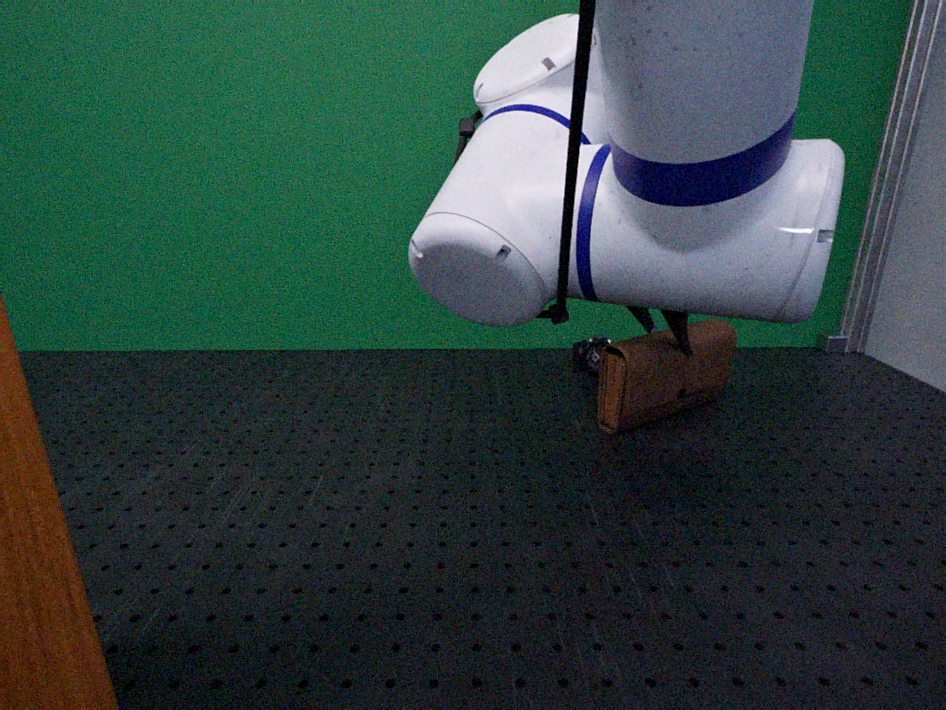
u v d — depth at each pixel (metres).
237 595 0.392
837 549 0.434
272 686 0.323
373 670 0.333
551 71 0.383
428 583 0.402
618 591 0.399
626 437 0.612
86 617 0.238
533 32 0.429
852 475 0.536
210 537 0.452
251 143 0.801
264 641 0.354
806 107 0.786
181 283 0.868
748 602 0.383
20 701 0.220
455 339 0.898
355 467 0.555
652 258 0.307
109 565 0.422
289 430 0.633
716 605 0.380
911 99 0.762
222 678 0.328
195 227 0.840
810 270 0.273
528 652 0.345
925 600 0.384
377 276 0.864
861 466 0.552
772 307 0.296
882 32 0.756
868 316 0.855
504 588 0.397
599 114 0.402
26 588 0.216
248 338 0.897
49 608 0.224
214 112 0.788
